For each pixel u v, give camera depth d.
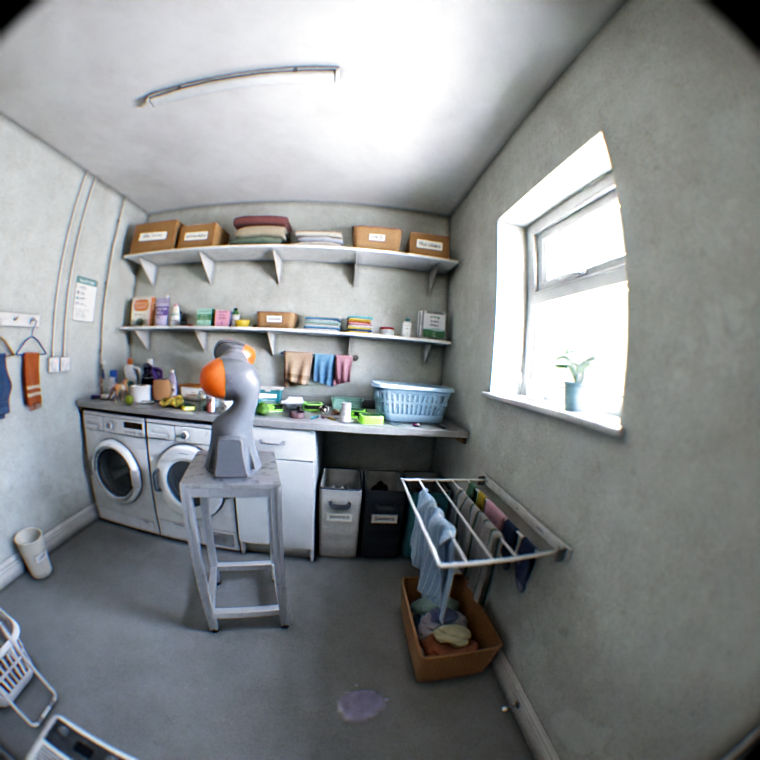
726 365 0.308
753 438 0.239
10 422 0.861
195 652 0.858
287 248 1.773
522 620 0.854
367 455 2.251
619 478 0.589
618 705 0.315
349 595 1.423
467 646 0.940
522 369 1.407
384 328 1.962
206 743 0.461
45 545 0.997
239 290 2.035
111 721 0.363
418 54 0.654
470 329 1.696
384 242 1.811
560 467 0.841
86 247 1.298
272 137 1.204
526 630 0.811
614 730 0.271
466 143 1.185
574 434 0.792
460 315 1.870
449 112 0.975
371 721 0.686
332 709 0.729
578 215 0.940
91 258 1.376
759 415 0.229
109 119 0.712
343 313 2.114
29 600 0.629
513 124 0.958
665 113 0.273
